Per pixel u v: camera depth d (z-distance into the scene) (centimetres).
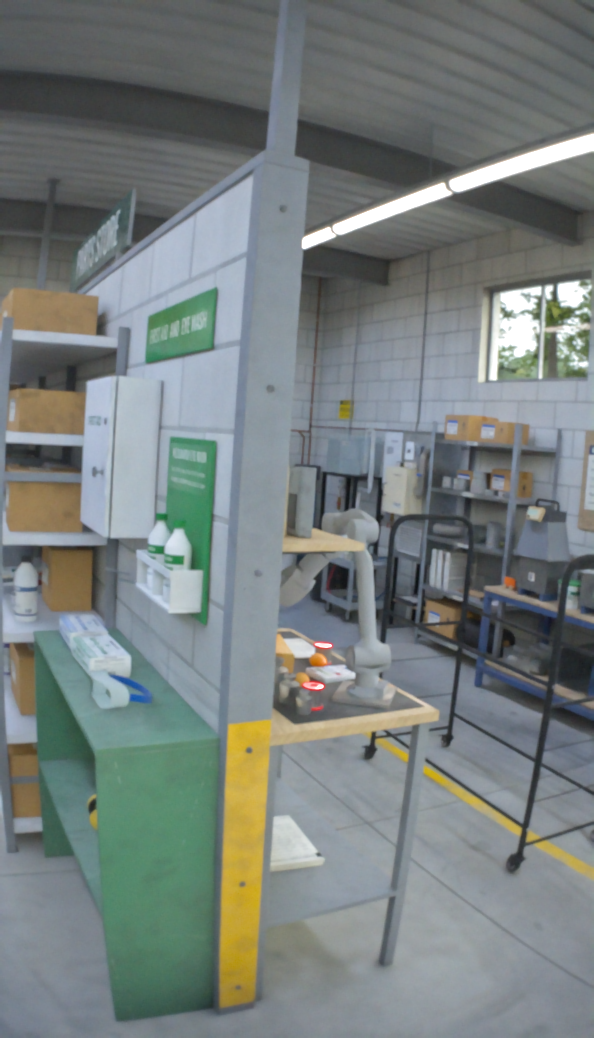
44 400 251.0
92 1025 161.7
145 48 304.8
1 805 264.8
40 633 241.5
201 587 179.2
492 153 410.7
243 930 175.4
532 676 264.8
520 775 357.2
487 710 453.7
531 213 479.5
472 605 585.9
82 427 259.1
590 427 498.6
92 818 203.6
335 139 405.8
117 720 174.7
